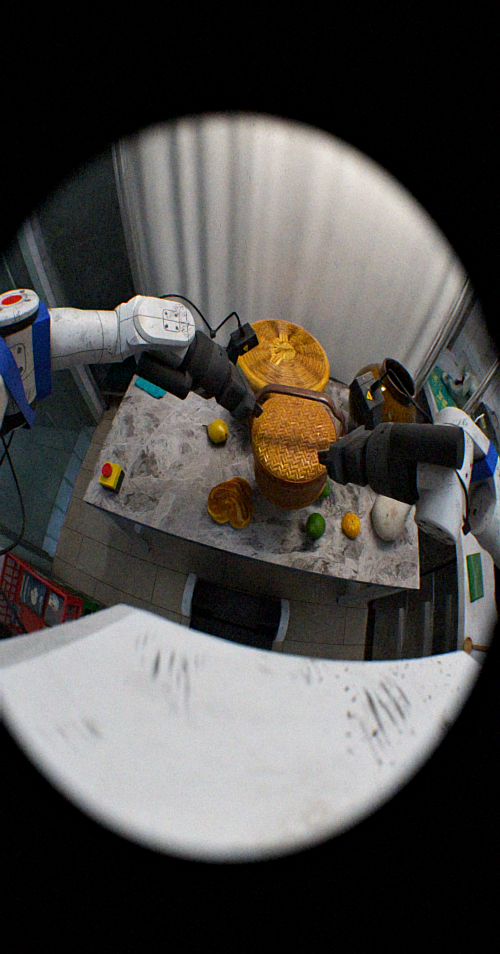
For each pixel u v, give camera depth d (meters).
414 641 0.719
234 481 0.748
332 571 0.689
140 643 0.058
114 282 0.901
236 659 0.062
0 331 0.122
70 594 0.923
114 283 0.906
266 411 0.606
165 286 0.819
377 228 0.434
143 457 0.828
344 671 0.060
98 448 1.682
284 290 0.748
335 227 0.494
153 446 0.844
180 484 0.791
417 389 0.777
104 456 0.830
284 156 0.364
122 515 0.749
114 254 0.778
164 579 1.356
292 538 0.729
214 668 0.058
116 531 1.453
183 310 0.318
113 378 1.681
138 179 0.455
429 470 0.191
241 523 0.712
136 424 0.881
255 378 0.655
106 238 0.706
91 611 1.044
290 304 0.780
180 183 0.478
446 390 0.813
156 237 0.646
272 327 0.743
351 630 1.233
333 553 0.709
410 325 0.632
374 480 0.282
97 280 0.884
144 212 0.564
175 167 0.431
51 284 0.859
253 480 0.799
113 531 1.452
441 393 0.796
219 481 0.796
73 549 1.393
